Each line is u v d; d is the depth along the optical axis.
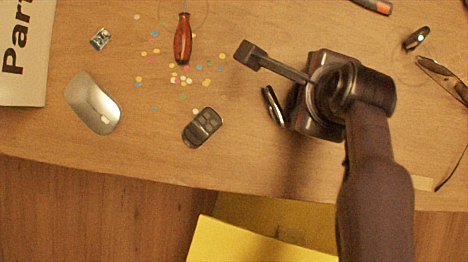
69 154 0.608
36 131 0.616
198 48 0.570
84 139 0.602
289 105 0.555
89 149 0.602
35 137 0.617
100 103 0.574
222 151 0.571
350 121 0.303
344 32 0.539
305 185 0.556
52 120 0.610
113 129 0.585
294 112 0.456
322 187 0.553
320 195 0.553
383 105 0.306
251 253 0.615
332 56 0.404
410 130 0.530
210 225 0.623
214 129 0.559
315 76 0.392
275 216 1.451
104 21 0.590
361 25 0.535
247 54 0.395
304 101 0.402
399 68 0.529
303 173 0.556
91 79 0.577
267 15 0.554
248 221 1.466
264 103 0.560
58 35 0.603
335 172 0.549
